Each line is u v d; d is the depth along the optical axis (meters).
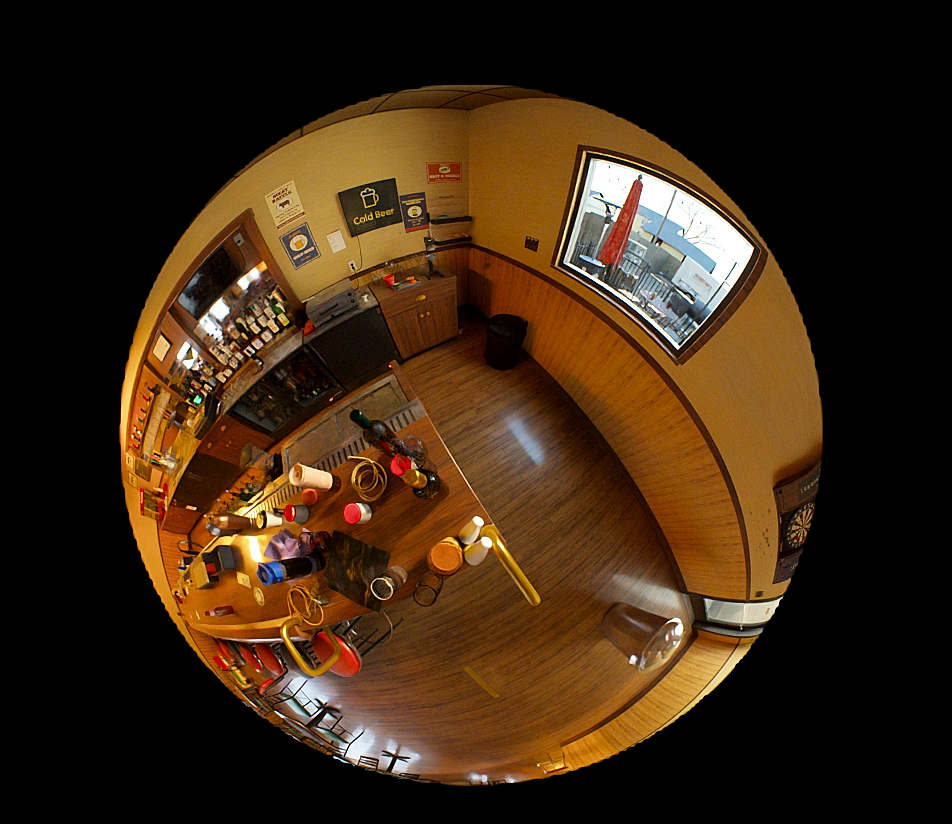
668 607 0.959
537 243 1.069
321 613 0.393
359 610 0.421
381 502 0.576
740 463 0.459
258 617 0.299
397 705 0.637
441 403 1.961
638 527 1.417
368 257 1.303
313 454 0.867
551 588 1.263
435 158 0.592
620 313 0.927
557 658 0.942
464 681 0.869
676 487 1.036
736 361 0.358
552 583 1.281
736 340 0.311
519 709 0.643
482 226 1.338
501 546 0.428
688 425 0.813
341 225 0.867
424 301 1.589
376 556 0.500
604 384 1.392
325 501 0.567
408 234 1.290
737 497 0.480
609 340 1.131
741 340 0.280
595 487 1.607
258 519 0.426
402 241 1.331
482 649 1.039
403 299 1.453
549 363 1.892
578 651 0.949
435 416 1.902
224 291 0.498
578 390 1.717
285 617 0.345
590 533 1.439
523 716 0.573
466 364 2.175
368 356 1.775
